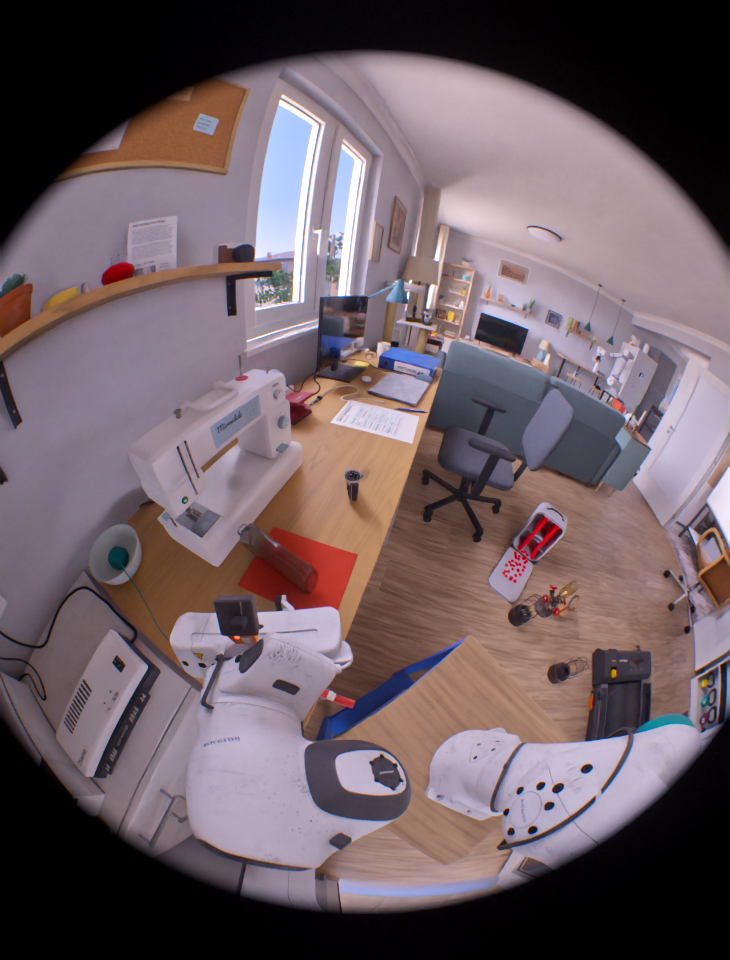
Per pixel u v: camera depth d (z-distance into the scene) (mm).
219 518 466
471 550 1447
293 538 541
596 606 1145
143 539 465
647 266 823
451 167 972
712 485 1200
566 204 818
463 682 366
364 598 1181
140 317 375
